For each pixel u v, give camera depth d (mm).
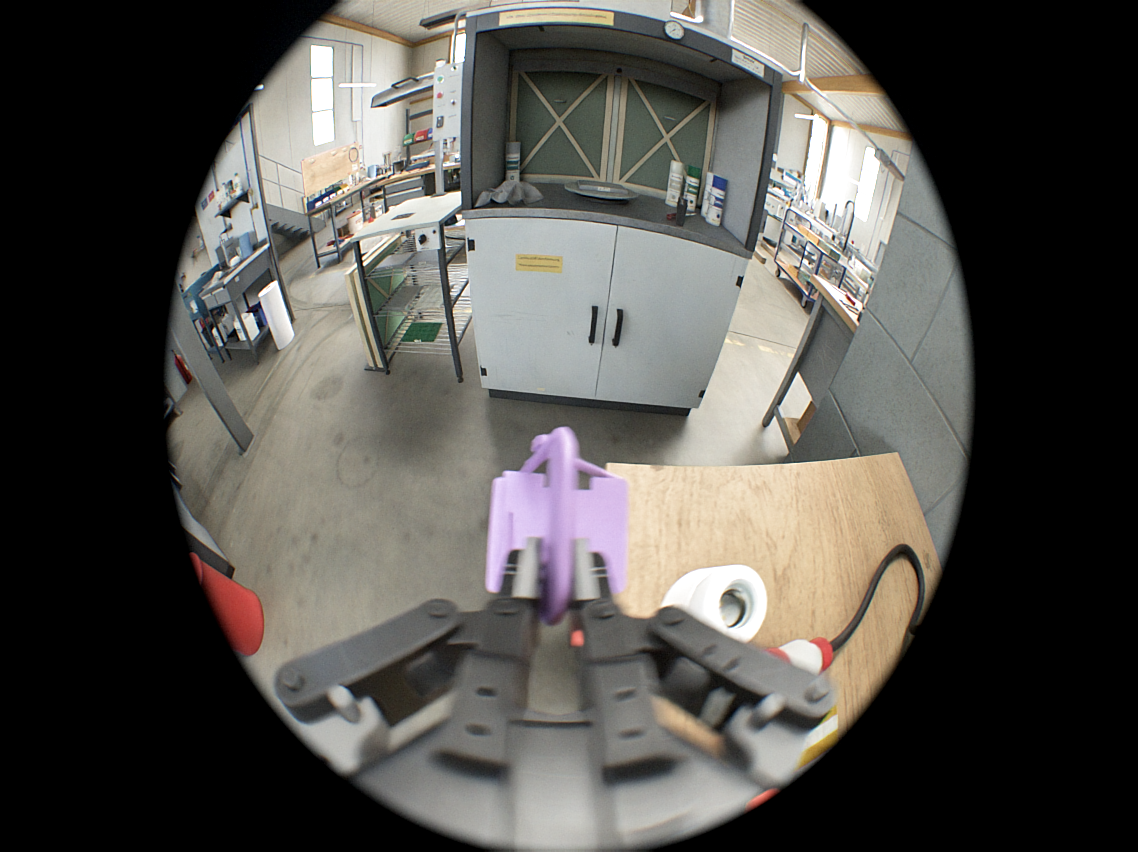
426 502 1111
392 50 4962
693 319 1117
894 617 109
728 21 522
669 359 1246
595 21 455
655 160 1169
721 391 1680
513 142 1043
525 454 1325
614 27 465
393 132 7613
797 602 176
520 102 1012
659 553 231
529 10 428
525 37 670
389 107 6634
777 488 271
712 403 1608
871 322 400
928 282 194
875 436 380
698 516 254
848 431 487
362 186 2908
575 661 757
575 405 1527
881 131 3160
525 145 1165
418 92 820
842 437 509
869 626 121
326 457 1144
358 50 3539
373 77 4927
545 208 901
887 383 348
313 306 2186
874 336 392
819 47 2260
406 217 1131
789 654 113
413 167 2419
